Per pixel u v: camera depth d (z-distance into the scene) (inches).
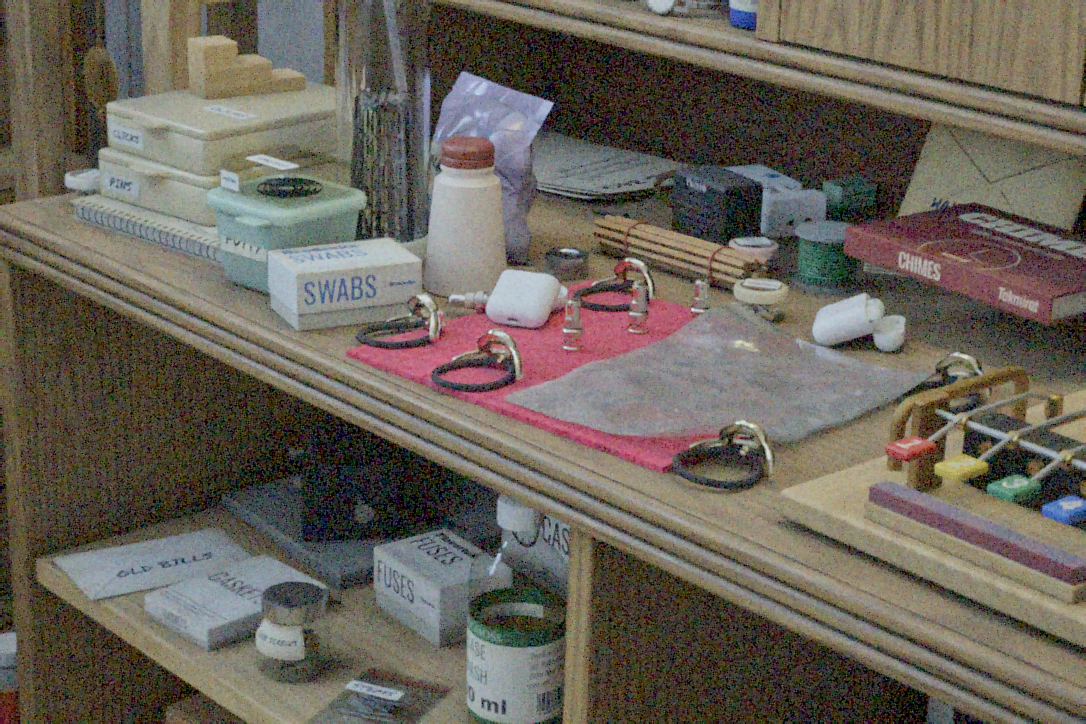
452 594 67.56
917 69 57.34
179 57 73.96
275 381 58.92
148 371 74.44
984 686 42.18
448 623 67.79
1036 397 47.85
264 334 59.00
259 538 75.36
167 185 67.09
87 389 73.00
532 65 82.56
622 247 65.82
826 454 51.59
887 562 45.43
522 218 65.41
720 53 62.67
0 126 90.19
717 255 63.36
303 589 65.94
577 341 57.48
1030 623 42.76
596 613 52.52
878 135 72.33
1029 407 55.00
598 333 59.03
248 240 61.51
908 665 43.72
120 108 68.33
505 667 60.70
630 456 50.76
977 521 44.19
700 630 55.31
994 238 60.18
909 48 57.39
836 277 63.55
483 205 61.57
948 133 69.47
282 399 78.61
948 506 44.89
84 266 65.92
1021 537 43.49
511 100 66.00
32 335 71.05
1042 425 45.90
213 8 87.08
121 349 73.48
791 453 51.59
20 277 70.20
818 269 63.48
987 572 43.63
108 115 68.82
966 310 62.43
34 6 80.52
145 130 67.63
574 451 51.34
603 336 58.80
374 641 68.22
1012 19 54.76
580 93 82.90
